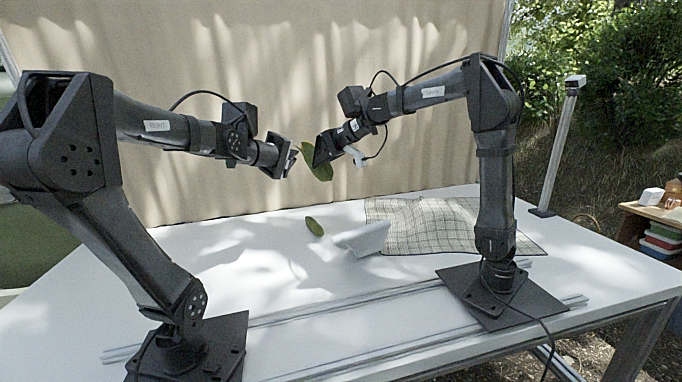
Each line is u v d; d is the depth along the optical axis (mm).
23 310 633
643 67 2606
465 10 998
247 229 954
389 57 987
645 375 1143
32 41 748
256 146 587
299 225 964
